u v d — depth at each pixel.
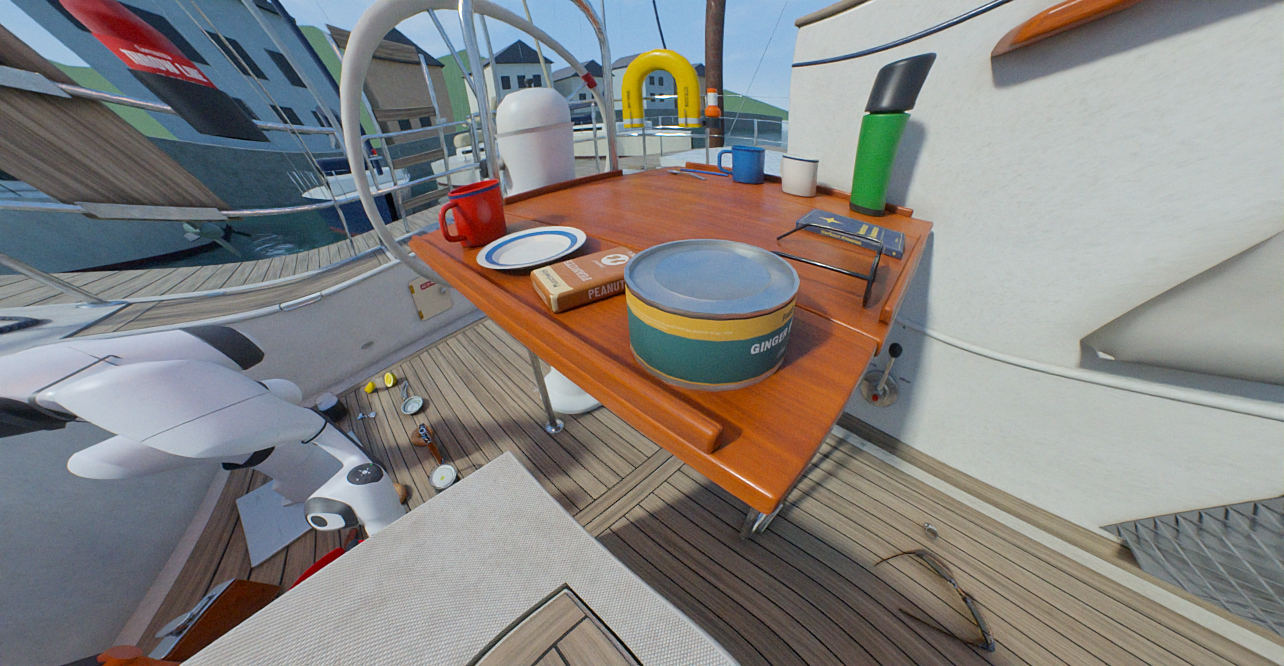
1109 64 0.456
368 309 1.395
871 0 0.545
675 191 0.709
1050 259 0.533
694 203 0.622
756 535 0.808
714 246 0.295
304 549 0.787
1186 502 0.596
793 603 0.650
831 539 0.762
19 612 0.672
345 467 0.630
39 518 0.741
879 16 0.544
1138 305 0.514
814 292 0.339
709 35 5.773
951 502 0.792
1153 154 0.462
